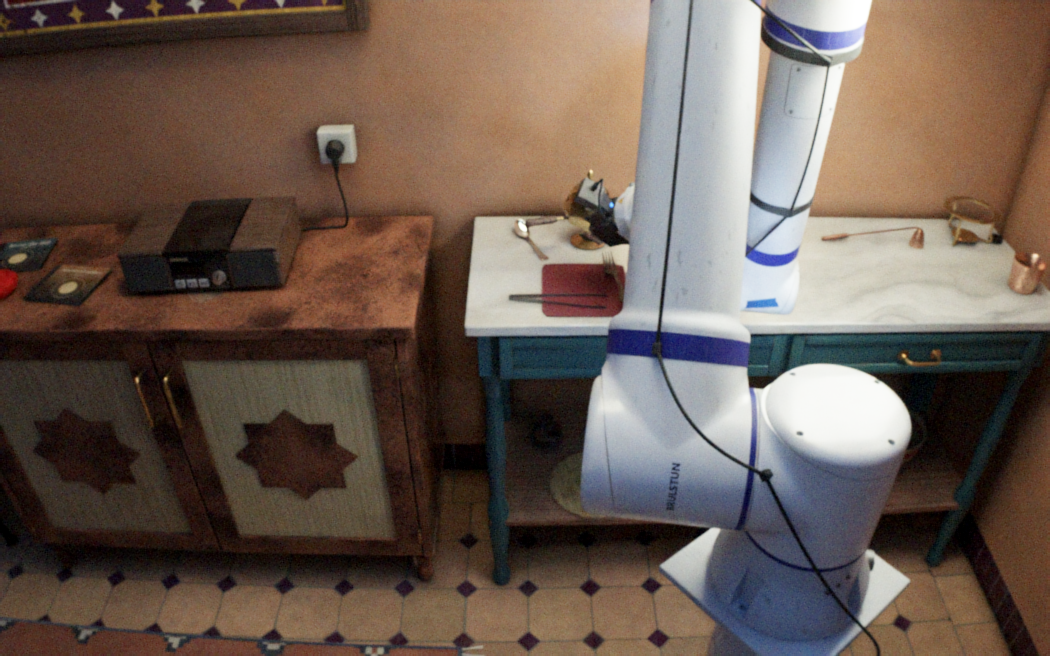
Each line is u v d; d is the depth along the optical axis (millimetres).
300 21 1530
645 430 842
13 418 1631
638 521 1836
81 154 1703
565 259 1655
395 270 1623
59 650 1762
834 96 1039
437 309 1964
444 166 1745
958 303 1532
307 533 1841
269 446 1672
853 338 1505
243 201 1661
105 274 1603
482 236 1730
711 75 864
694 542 1048
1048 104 1629
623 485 845
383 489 1754
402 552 1868
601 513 887
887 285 1582
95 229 1778
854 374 878
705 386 838
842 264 1645
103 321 1486
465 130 1697
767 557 898
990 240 1714
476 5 1544
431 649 1813
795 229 1197
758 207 1181
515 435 2050
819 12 921
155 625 1844
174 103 1643
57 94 1618
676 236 860
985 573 1903
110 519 1819
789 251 1229
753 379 2105
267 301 1537
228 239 1542
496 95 1653
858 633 929
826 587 867
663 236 866
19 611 1850
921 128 1695
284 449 1677
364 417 1630
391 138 1705
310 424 1636
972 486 1805
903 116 1679
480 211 1811
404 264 1641
